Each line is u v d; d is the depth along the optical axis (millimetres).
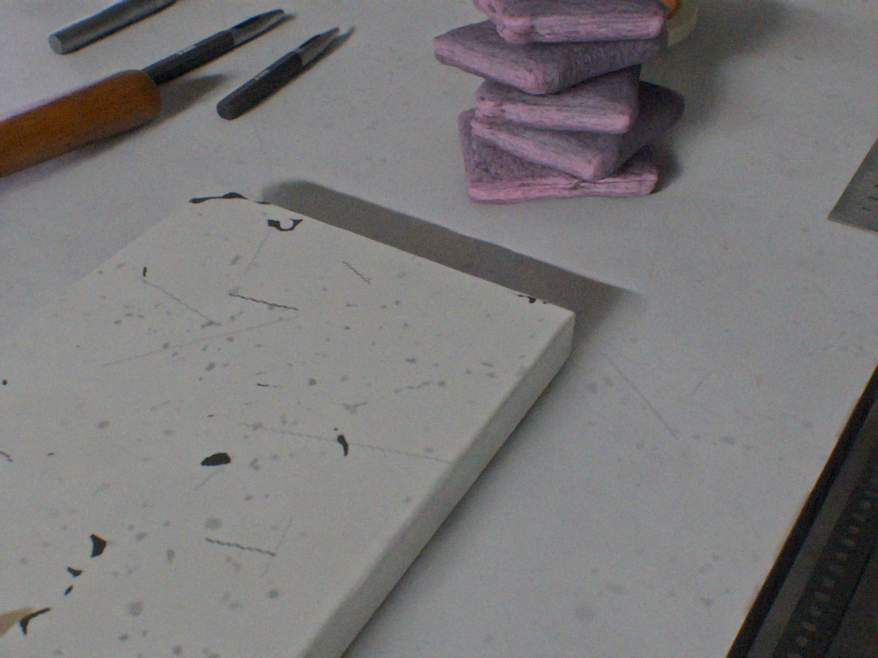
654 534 341
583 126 444
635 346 406
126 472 332
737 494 353
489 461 362
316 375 365
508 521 344
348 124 527
